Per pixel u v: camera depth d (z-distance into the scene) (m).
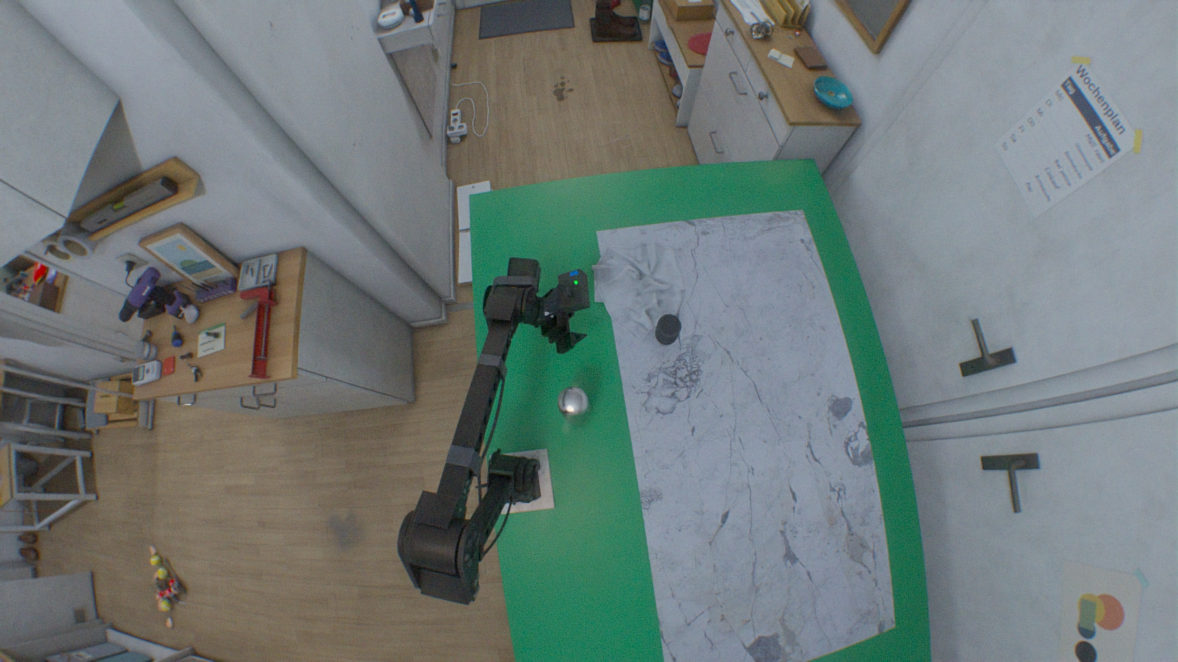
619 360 1.061
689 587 0.899
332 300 1.265
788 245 1.143
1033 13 0.461
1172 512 0.306
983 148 0.716
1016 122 0.603
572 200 1.198
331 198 1.019
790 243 1.145
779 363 1.047
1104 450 0.479
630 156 2.206
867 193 1.206
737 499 0.955
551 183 1.217
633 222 1.172
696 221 1.169
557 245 1.157
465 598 0.461
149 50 0.414
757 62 1.248
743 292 1.105
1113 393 0.477
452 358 1.910
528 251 1.154
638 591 0.901
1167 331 0.343
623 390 1.039
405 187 1.476
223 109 0.593
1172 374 0.344
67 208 0.381
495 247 1.161
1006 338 0.746
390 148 1.346
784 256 1.133
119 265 0.911
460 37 2.574
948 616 0.897
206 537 1.654
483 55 2.498
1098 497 0.481
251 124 0.681
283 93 0.725
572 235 1.165
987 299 0.794
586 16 2.598
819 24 1.226
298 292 1.078
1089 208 0.480
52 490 1.678
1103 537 0.453
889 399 1.008
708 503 0.955
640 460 0.990
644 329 1.076
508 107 2.339
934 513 1.014
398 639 1.544
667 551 0.926
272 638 1.516
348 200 1.109
